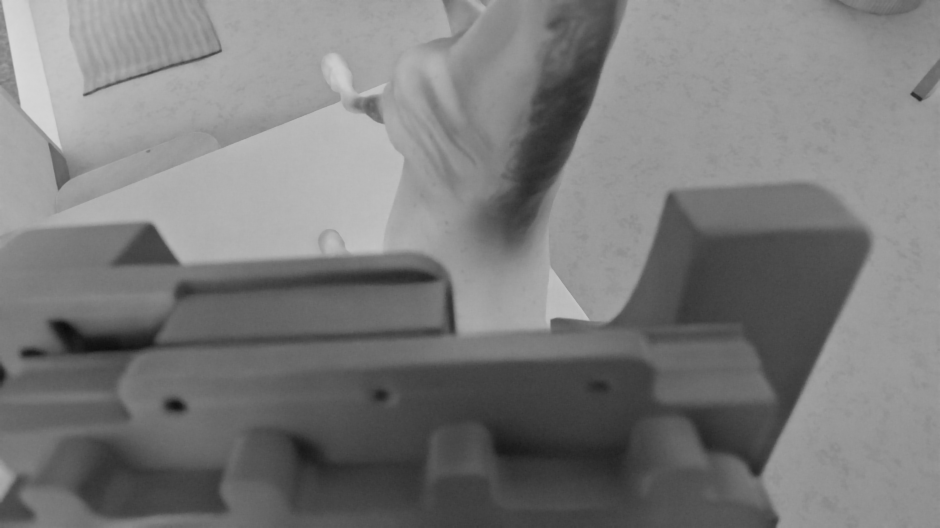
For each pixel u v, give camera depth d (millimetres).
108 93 1610
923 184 1324
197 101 1577
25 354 68
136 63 1661
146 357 53
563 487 56
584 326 128
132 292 61
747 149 1401
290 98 1566
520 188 126
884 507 983
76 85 1633
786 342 73
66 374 62
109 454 59
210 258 421
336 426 56
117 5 1809
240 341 56
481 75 121
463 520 56
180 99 1584
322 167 461
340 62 218
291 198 447
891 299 1180
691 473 50
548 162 118
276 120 1525
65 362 64
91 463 57
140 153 860
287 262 63
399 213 157
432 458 54
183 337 57
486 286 149
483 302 150
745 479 56
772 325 71
